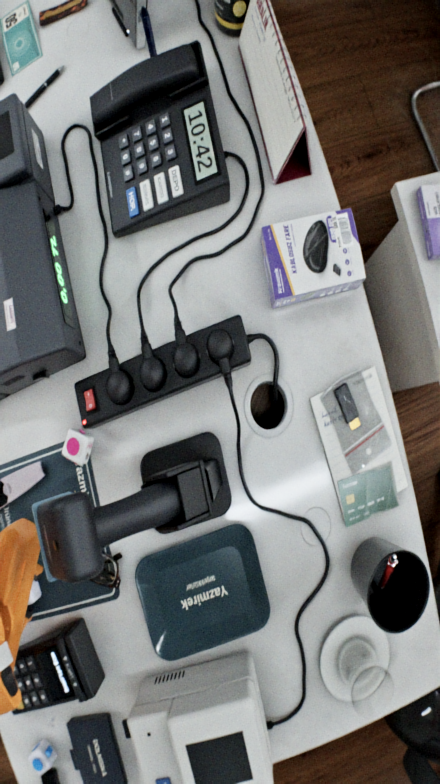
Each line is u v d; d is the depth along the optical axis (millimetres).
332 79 1420
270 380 616
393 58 1421
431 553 1307
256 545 603
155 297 630
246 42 611
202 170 581
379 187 1389
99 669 582
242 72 650
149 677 584
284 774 1272
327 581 597
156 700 518
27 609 585
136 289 632
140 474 615
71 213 643
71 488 616
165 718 487
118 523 412
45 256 547
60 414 623
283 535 603
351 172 1394
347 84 1417
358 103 1411
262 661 592
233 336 581
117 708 593
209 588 598
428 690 580
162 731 486
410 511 599
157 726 486
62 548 380
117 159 617
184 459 598
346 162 1397
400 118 1404
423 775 734
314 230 584
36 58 665
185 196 588
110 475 616
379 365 614
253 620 588
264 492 608
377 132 1402
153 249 635
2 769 1295
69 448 580
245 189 637
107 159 622
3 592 479
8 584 481
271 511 601
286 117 545
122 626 601
